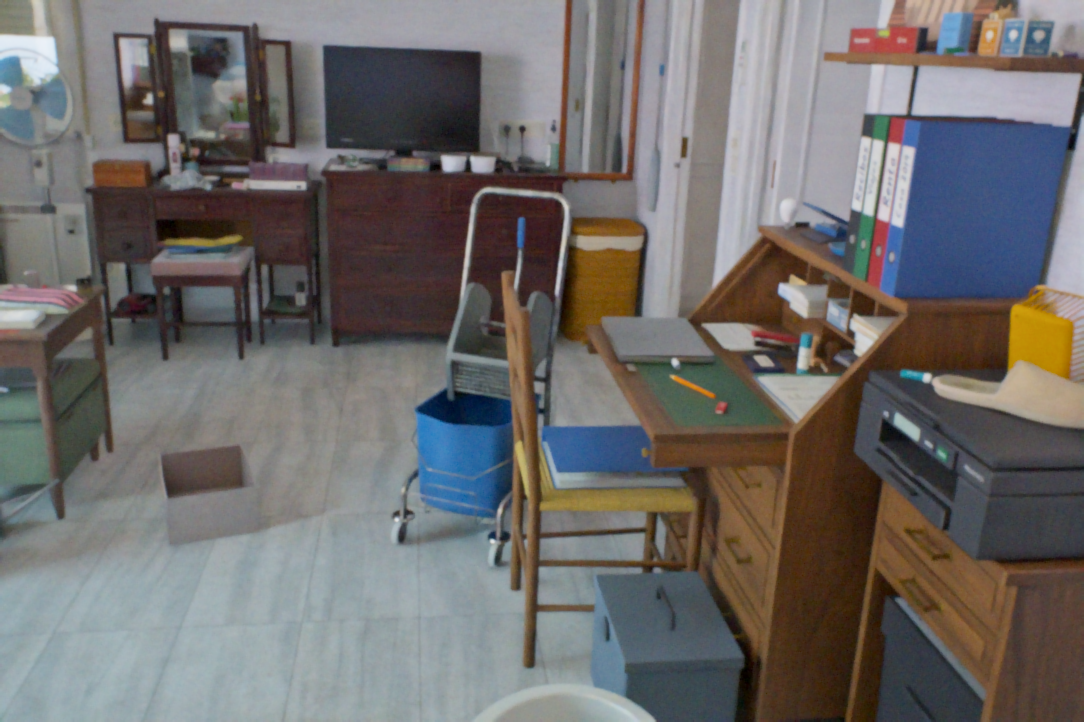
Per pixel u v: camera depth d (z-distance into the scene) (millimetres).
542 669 2361
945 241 1783
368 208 4554
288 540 2917
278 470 3382
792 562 1916
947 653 1690
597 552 2916
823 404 1817
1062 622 1467
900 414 1621
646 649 1992
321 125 4865
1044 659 1484
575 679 2329
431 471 2862
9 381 3033
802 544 1906
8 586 2629
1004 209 1778
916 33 1964
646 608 2138
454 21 4792
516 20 4827
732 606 2174
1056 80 1813
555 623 2550
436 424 2788
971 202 1766
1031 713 1514
